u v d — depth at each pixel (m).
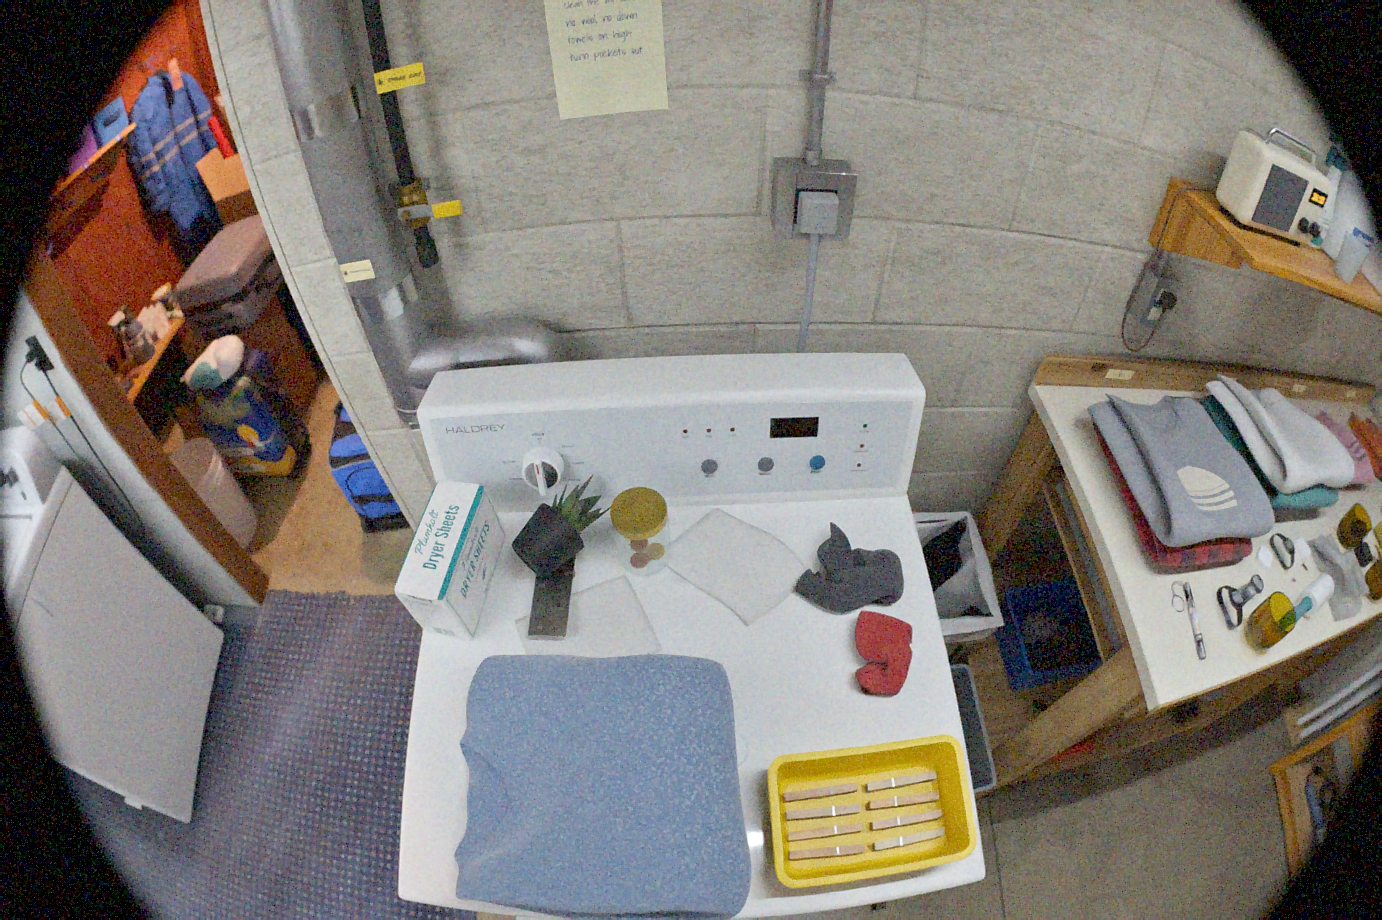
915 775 0.652
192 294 1.618
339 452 1.702
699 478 0.874
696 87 0.707
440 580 0.699
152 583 1.305
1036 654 1.410
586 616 0.800
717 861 0.538
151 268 1.808
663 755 0.583
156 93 1.445
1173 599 0.807
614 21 0.622
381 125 0.688
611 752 0.593
